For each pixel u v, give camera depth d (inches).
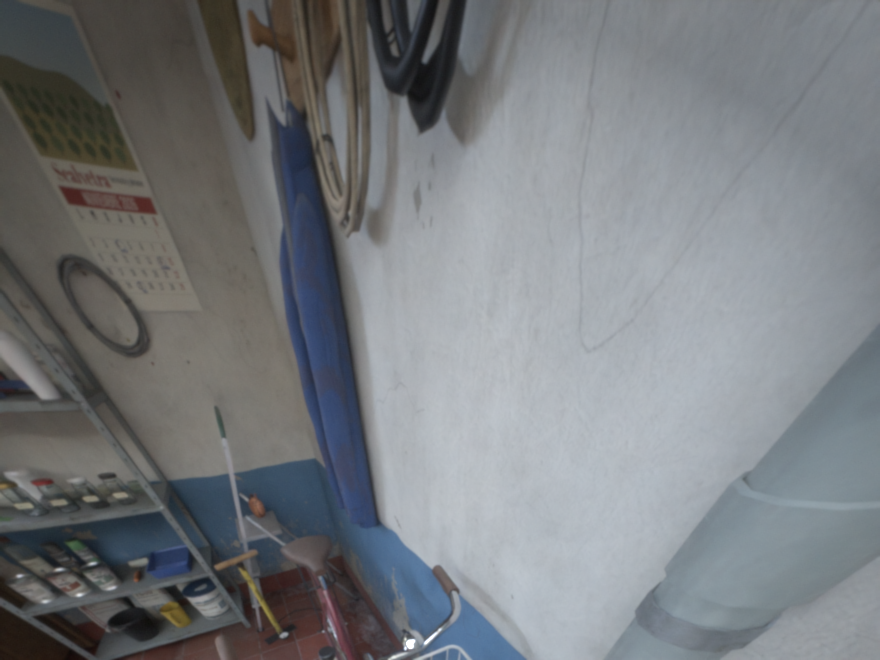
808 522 7.80
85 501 63.69
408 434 30.37
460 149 17.18
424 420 26.98
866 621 10.36
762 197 9.87
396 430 32.40
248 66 36.46
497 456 20.54
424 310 22.66
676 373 11.89
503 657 29.04
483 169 16.34
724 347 10.86
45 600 66.77
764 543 8.38
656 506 13.52
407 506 36.65
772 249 9.86
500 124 15.25
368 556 65.19
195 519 77.57
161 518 75.01
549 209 14.19
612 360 13.40
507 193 15.57
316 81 25.56
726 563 9.03
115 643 79.97
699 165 10.66
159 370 61.36
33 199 50.19
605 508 15.36
